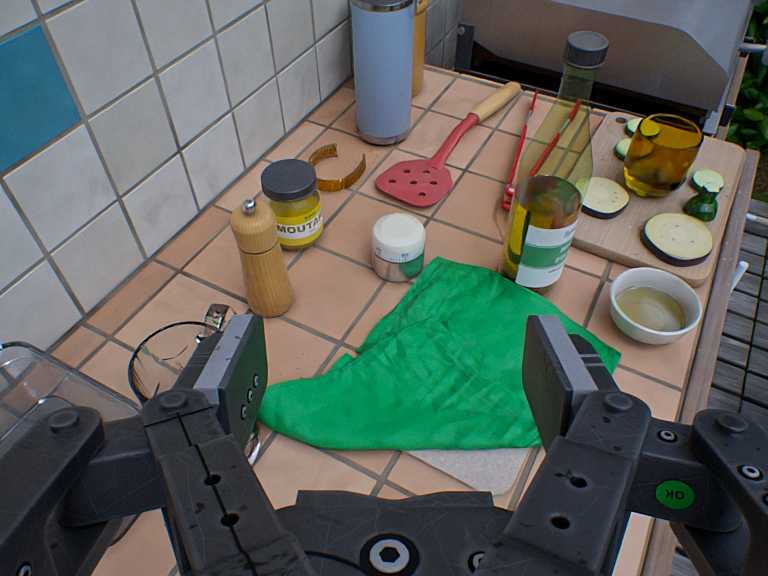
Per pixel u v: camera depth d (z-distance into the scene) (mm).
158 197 706
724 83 893
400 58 777
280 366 627
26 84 514
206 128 739
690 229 715
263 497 85
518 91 954
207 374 126
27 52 505
